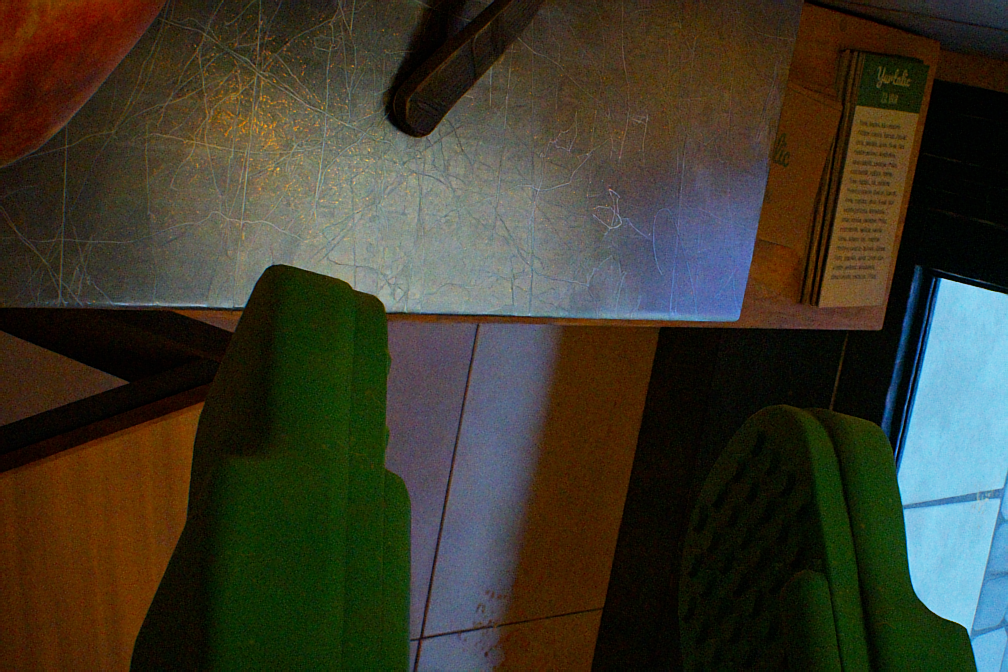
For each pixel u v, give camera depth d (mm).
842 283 1660
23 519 668
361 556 154
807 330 2162
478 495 2086
